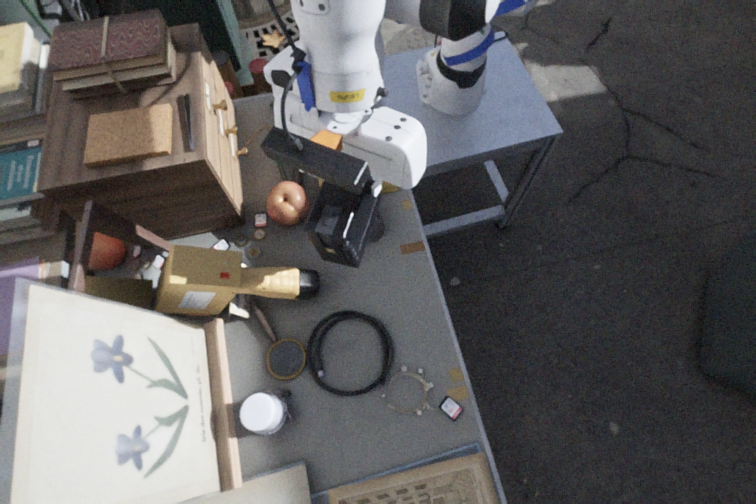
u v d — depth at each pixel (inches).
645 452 50.88
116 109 27.21
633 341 56.66
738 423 52.20
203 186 27.80
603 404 53.26
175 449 21.75
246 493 24.72
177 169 25.80
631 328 57.43
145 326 22.93
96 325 20.06
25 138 34.96
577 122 73.09
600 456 50.73
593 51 80.61
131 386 20.65
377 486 25.14
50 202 32.93
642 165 69.08
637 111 74.07
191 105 27.28
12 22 70.36
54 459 16.13
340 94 17.24
